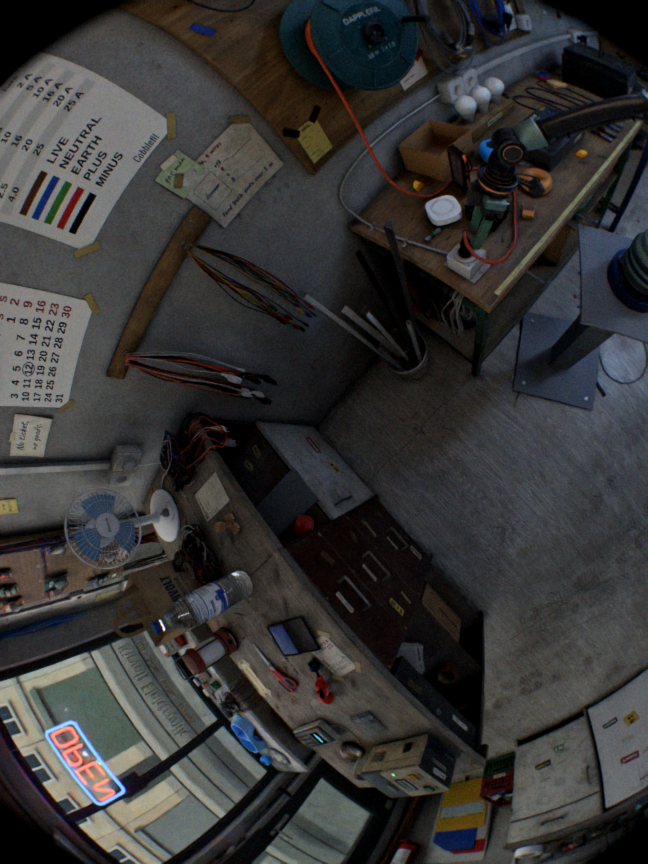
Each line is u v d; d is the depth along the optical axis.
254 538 0.737
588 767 0.447
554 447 1.134
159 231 0.419
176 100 0.216
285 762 1.147
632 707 0.566
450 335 1.184
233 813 0.760
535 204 0.465
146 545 1.316
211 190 0.416
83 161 0.207
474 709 0.658
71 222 0.277
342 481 1.325
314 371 1.242
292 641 0.665
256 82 0.247
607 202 0.668
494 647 1.218
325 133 0.418
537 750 0.827
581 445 1.068
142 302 0.501
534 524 1.173
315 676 0.653
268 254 0.644
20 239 0.221
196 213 0.430
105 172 0.253
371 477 1.576
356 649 0.596
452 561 1.361
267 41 0.167
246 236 0.562
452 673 0.889
